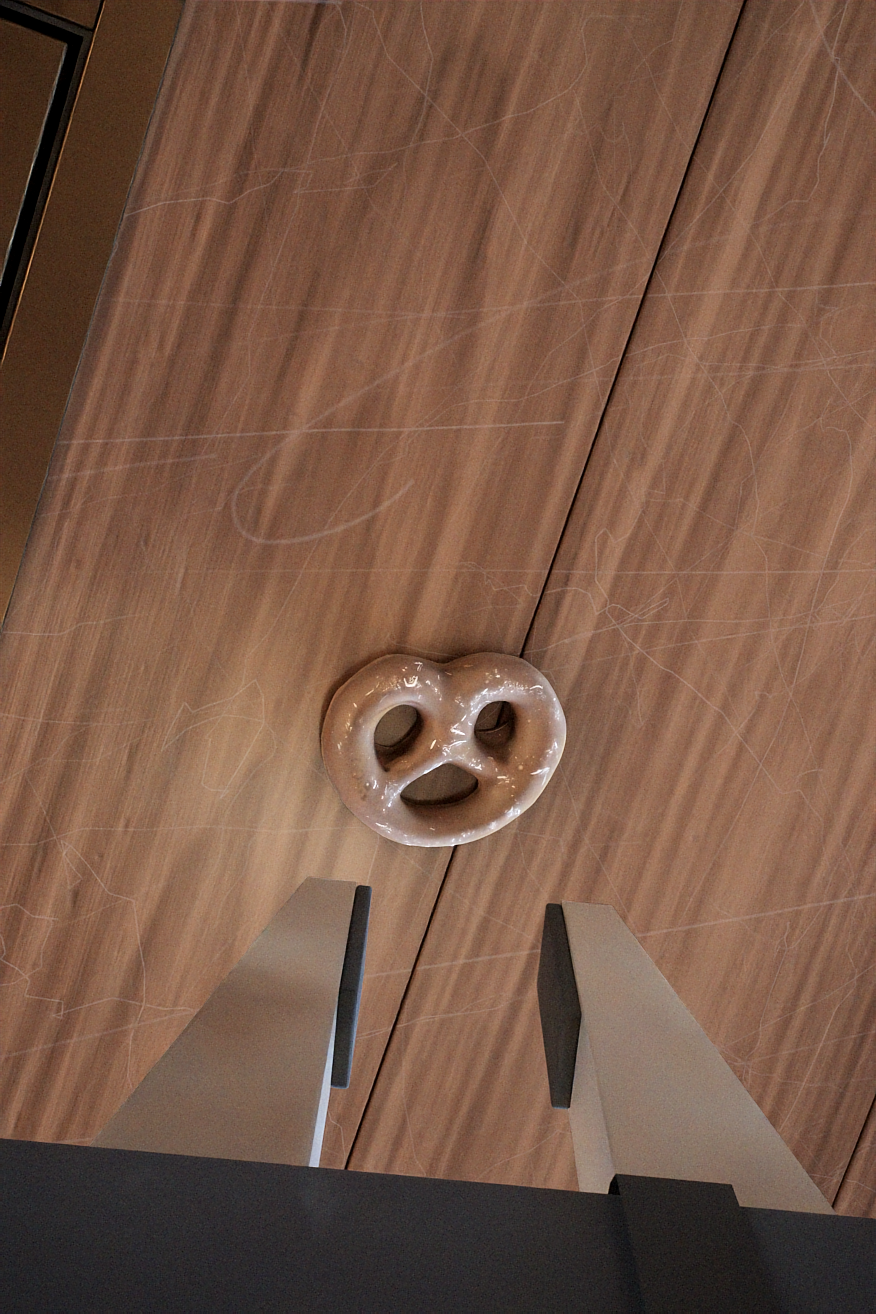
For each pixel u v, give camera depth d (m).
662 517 0.298
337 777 0.287
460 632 0.292
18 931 0.283
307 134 0.264
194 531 0.275
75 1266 0.083
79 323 0.260
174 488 0.272
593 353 0.287
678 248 0.287
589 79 0.275
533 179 0.276
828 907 0.329
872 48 0.288
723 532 0.302
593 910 0.201
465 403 0.283
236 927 0.294
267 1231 0.087
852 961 0.334
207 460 0.272
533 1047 0.318
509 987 0.313
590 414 0.289
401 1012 0.308
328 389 0.275
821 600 0.312
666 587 0.302
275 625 0.283
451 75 0.268
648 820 0.313
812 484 0.305
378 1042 0.308
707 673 0.309
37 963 0.285
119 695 0.278
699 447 0.297
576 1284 0.085
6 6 0.247
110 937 0.288
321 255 0.269
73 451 0.266
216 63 0.258
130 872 0.286
